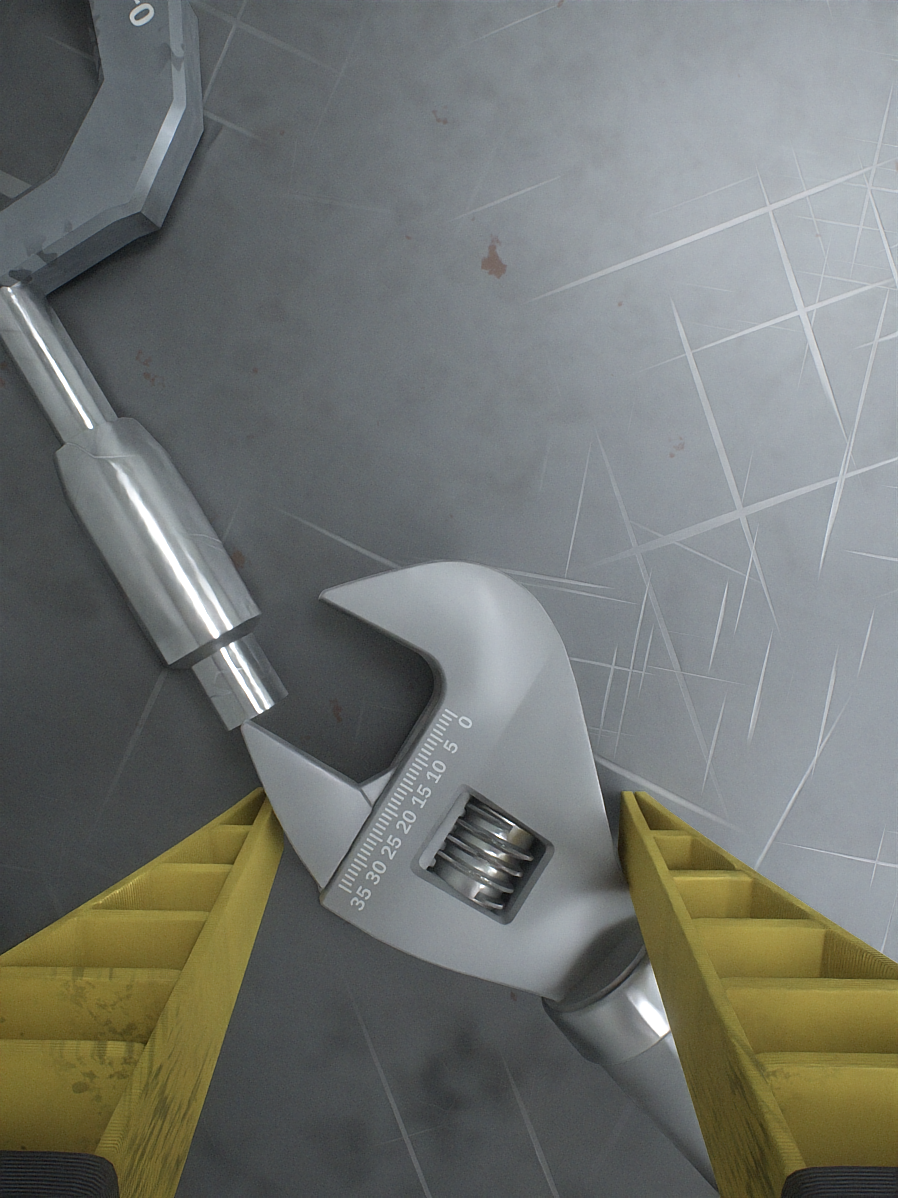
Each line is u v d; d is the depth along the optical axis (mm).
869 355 153
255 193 155
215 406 159
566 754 148
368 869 142
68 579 164
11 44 154
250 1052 172
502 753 146
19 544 164
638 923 150
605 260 153
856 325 153
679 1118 146
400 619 146
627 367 155
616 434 157
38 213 144
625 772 163
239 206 155
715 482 157
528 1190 173
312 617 163
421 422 158
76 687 166
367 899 142
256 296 157
